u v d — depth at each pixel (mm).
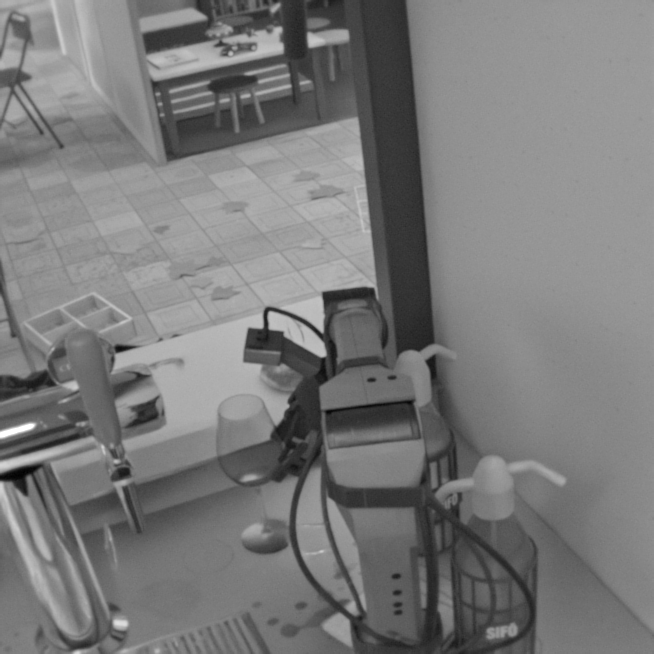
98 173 5192
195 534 1396
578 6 923
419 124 1334
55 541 1117
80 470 1447
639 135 903
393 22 1260
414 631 944
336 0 8003
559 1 949
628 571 1167
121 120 5883
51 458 1069
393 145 1342
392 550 873
